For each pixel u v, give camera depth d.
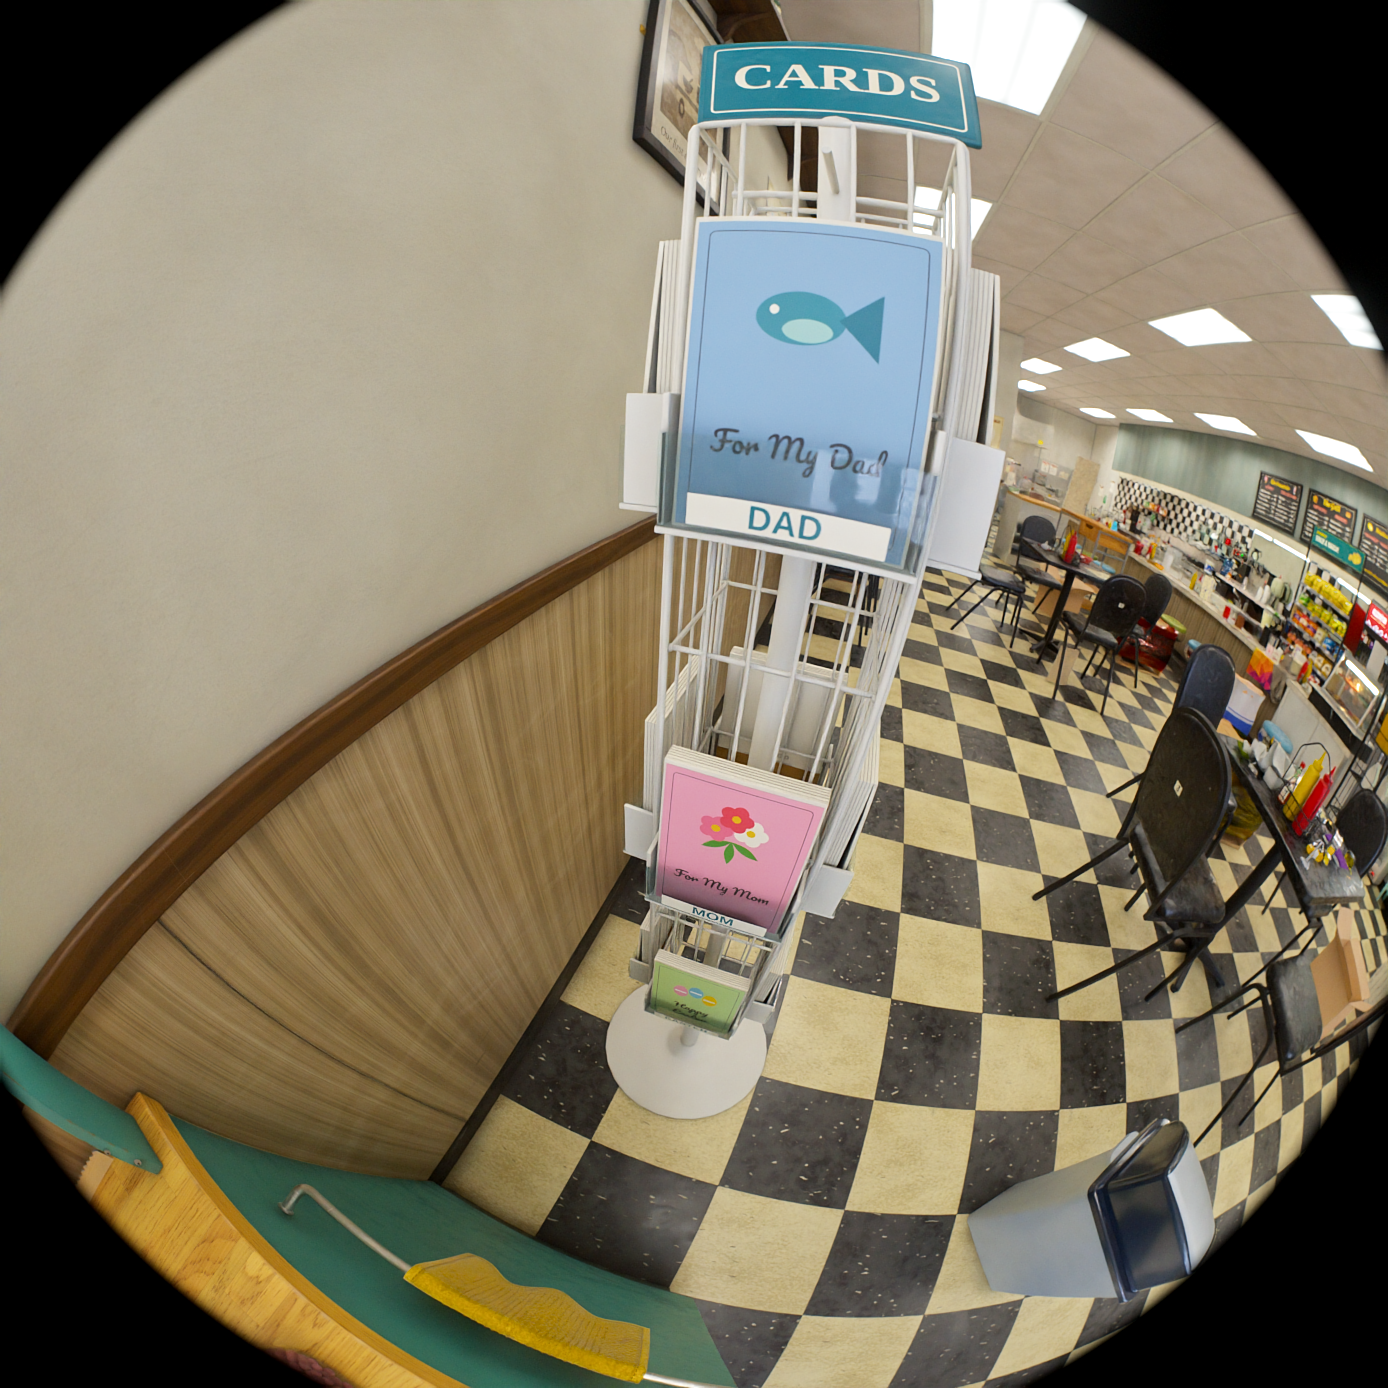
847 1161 0.675
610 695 0.941
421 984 0.521
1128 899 1.184
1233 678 1.104
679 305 0.208
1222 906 0.625
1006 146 0.875
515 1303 0.141
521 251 0.371
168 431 0.151
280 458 0.245
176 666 0.205
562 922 0.964
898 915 1.282
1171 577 3.496
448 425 0.394
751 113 0.160
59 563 0.099
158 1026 0.150
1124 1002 0.845
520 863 0.740
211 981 0.220
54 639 0.104
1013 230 1.751
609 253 0.505
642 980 0.648
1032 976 1.028
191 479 0.182
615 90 0.312
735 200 0.219
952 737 2.066
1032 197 1.232
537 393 0.499
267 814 0.295
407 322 0.297
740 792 0.334
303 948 0.331
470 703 0.544
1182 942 0.940
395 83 0.112
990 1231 0.369
